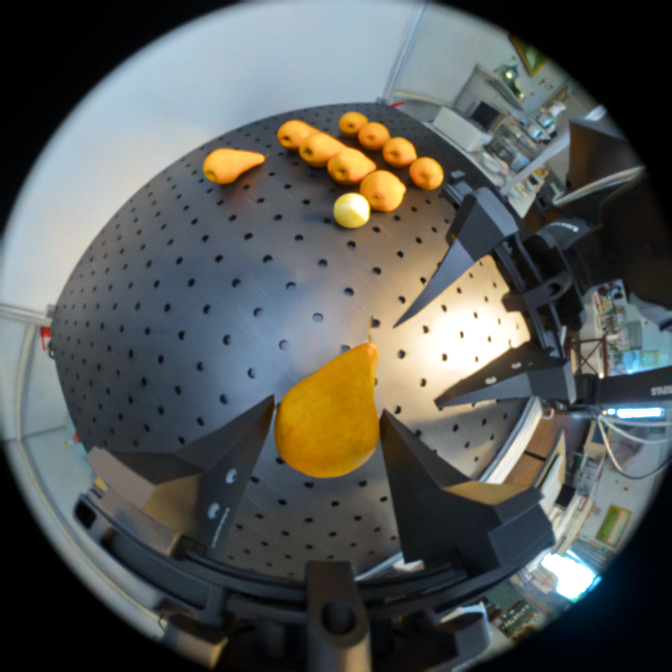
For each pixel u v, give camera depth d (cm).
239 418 6.7
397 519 5.9
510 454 22.4
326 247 22.5
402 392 22.2
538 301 6.0
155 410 17.0
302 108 26.2
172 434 17.1
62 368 11.8
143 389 16.9
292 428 7.8
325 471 7.3
